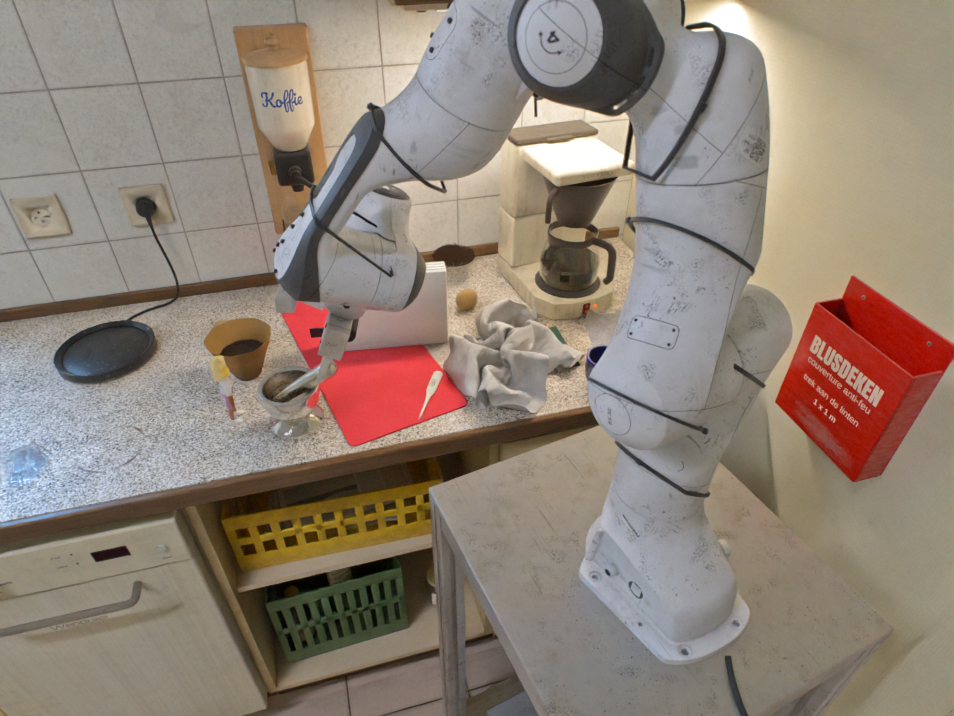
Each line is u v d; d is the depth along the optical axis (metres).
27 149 1.135
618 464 0.724
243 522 1.156
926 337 0.833
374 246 0.741
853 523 1.019
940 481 0.853
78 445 1.024
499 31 0.525
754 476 1.255
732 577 0.734
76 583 1.015
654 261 0.546
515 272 1.381
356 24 1.159
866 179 0.887
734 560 0.826
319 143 1.246
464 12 0.532
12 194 1.173
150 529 0.986
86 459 1.000
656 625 0.741
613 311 1.338
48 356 1.213
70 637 1.098
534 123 1.372
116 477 0.970
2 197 1.171
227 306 1.352
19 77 1.066
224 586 1.172
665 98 0.481
